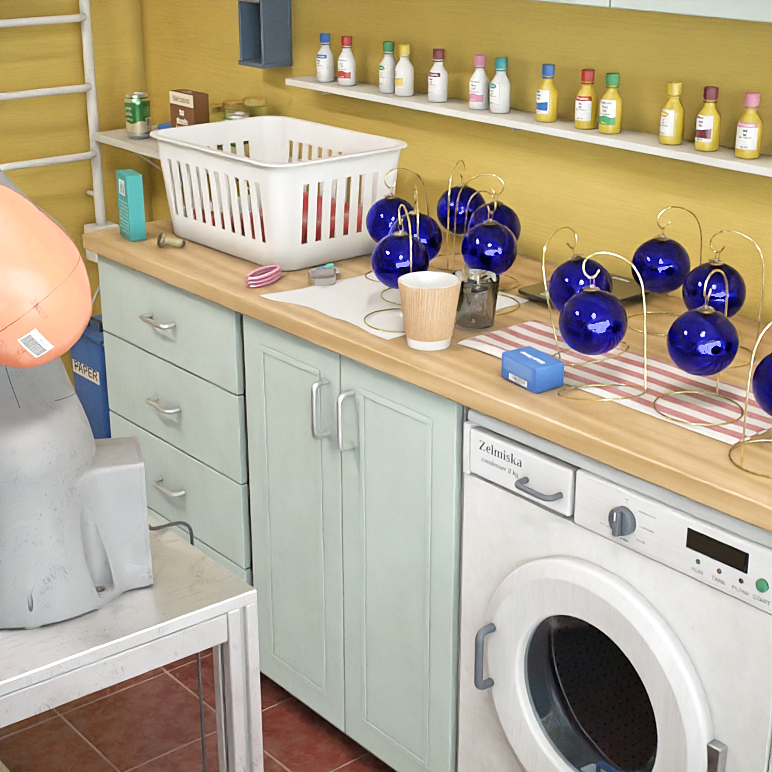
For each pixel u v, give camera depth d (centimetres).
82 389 379.0
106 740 275.4
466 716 232.6
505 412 203.6
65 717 282.9
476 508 218.0
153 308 284.7
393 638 243.6
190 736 276.7
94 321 378.5
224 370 268.0
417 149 300.5
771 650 177.7
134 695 290.4
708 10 195.8
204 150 272.9
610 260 264.1
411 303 221.9
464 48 282.0
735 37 231.0
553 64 258.2
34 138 367.3
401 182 307.3
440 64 281.1
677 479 180.3
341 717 263.4
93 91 366.5
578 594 199.1
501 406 204.0
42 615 148.6
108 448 156.3
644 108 249.4
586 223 266.7
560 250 273.8
